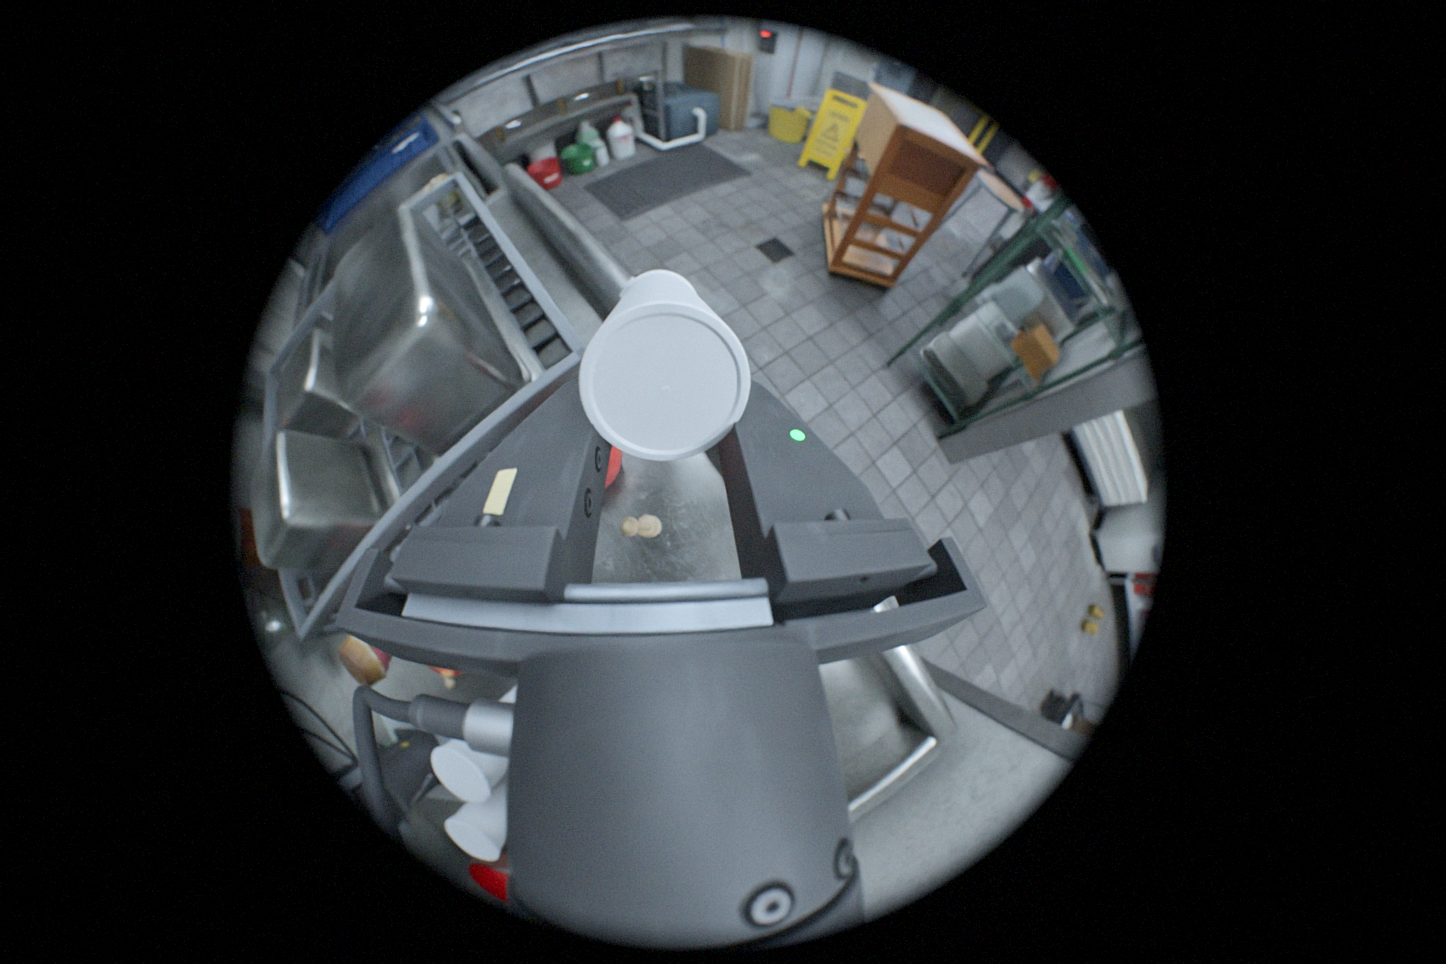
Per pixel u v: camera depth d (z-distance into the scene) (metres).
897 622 0.052
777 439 0.088
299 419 0.229
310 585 0.225
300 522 0.161
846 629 0.051
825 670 0.280
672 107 1.266
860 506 0.073
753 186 1.500
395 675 0.266
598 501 0.092
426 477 0.205
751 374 1.292
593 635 0.051
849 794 0.221
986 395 1.203
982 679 1.082
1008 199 0.867
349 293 0.170
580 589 0.058
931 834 0.144
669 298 0.072
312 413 0.243
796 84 1.348
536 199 0.307
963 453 1.135
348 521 0.218
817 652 0.052
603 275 0.283
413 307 0.164
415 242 0.184
